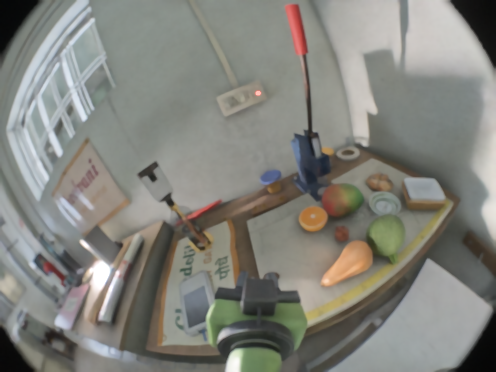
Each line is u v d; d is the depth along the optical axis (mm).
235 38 422
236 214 650
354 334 420
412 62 176
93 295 389
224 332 91
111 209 674
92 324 247
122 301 332
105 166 570
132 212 713
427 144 267
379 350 108
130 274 445
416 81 203
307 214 379
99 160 545
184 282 403
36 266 547
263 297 109
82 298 361
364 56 339
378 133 499
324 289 240
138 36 334
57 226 655
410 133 328
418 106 244
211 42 412
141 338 268
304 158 480
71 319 244
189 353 224
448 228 222
